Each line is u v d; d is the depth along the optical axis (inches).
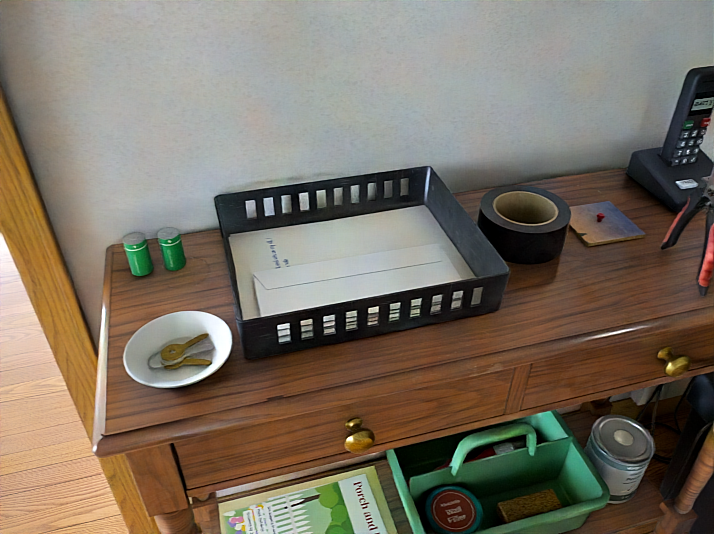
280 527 43.42
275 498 45.40
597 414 51.67
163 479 25.43
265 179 33.89
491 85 34.27
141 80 29.02
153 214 33.29
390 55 31.64
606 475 43.87
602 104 37.11
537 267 30.61
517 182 38.87
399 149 35.09
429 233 32.61
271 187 32.09
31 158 29.76
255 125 31.88
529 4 32.07
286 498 45.19
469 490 44.32
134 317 27.70
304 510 44.44
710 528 48.20
